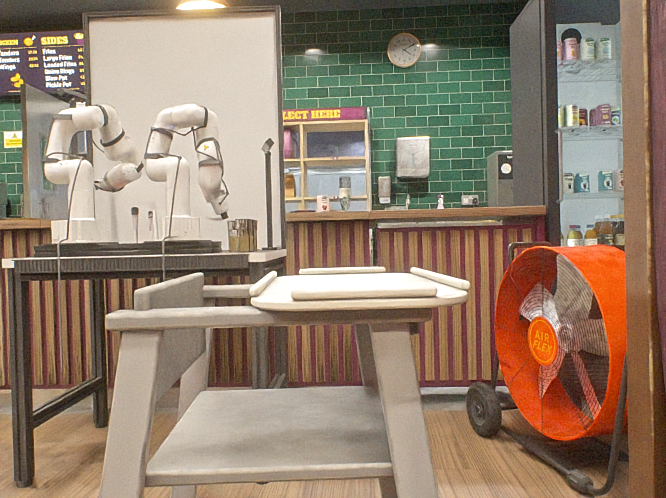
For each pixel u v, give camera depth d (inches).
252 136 96.01
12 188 209.49
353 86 202.22
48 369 105.84
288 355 103.41
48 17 202.08
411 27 200.84
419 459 24.76
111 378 106.02
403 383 25.01
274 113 95.85
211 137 77.05
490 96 199.68
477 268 101.91
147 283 105.41
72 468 78.23
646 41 16.75
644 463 17.37
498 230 101.04
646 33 16.74
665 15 16.12
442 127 200.72
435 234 102.23
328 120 197.36
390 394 24.95
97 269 70.13
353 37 201.99
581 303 74.45
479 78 199.80
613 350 63.06
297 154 373.73
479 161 200.19
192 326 24.59
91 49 96.58
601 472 72.59
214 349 104.12
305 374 103.25
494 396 84.12
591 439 79.81
